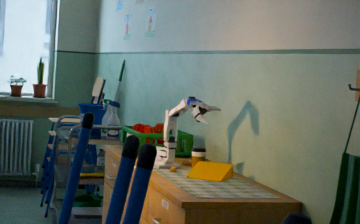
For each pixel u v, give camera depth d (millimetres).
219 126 3534
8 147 7092
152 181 2888
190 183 2859
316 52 2551
